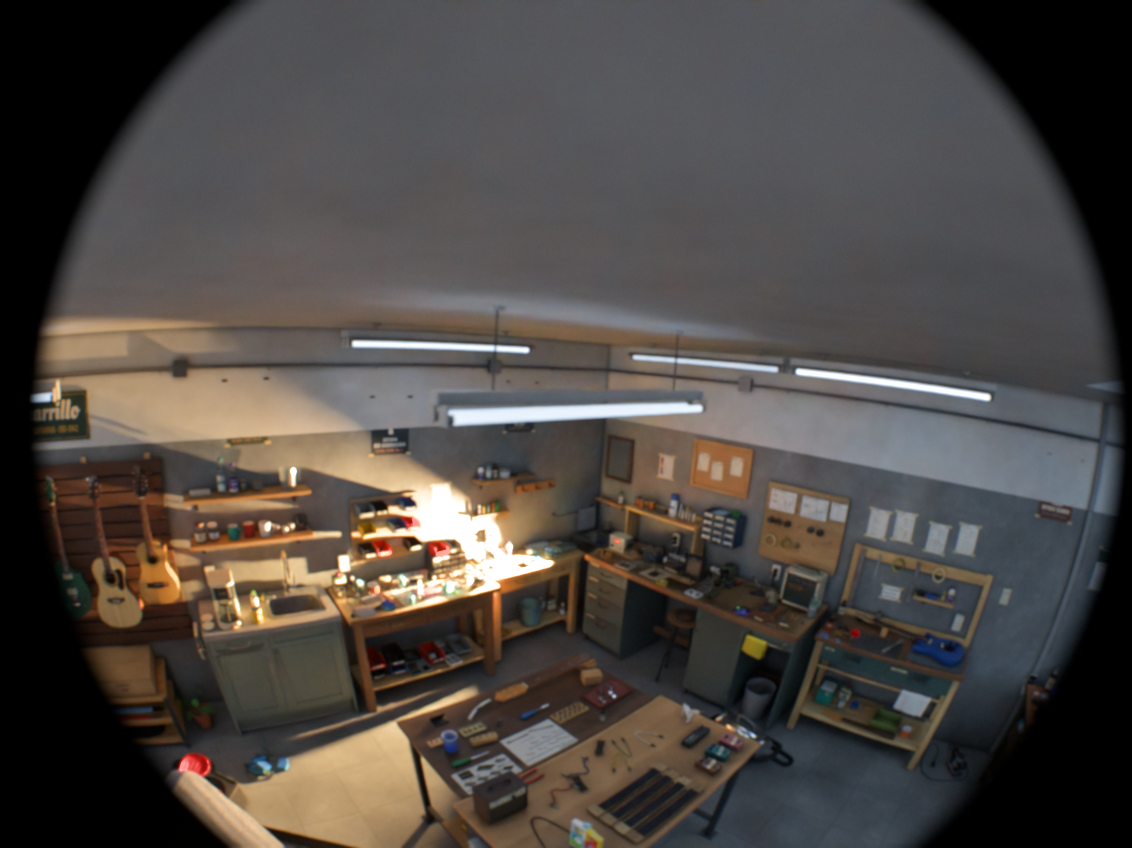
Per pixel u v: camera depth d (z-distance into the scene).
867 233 0.345
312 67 0.149
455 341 2.773
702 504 4.125
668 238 0.485
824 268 0.510
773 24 0.119
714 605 3.350
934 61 0.103
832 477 3.269
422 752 1.769
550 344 4.309
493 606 3.623
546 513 4.556
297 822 1.699
